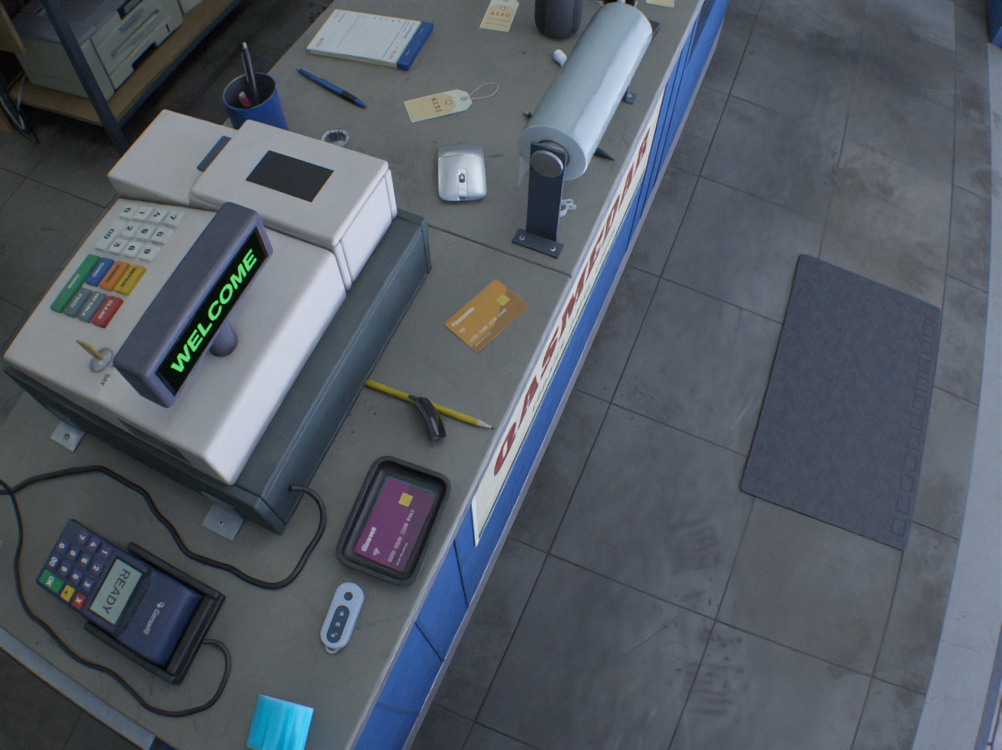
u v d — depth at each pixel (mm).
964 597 1599
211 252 574
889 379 1860
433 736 1479
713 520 1697
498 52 1073
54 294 725
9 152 2234
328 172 723
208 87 2339
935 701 1489
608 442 1783
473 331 853
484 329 855
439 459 785
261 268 632
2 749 1404
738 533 1683
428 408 783
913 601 1600
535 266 896
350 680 682
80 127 2272
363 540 739
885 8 2631
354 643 698
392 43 1067
